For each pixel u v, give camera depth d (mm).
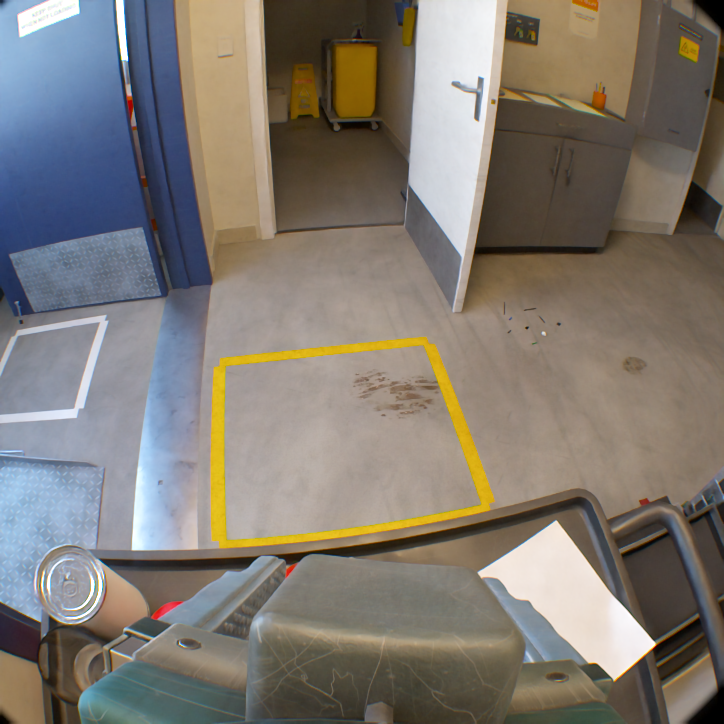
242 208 2343
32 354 1852
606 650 346
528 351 1890
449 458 1522
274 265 2311
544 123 1816
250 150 2108
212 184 2204
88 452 1493
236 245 2457
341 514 1377
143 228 1830
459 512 1376
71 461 1400
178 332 1947
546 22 1693
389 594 55
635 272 2397
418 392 1729
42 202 1618
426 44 1680
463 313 2058
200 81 1779
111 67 1269
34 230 1708
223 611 108
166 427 1587
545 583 415
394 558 448
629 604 364
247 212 2366
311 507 1393
